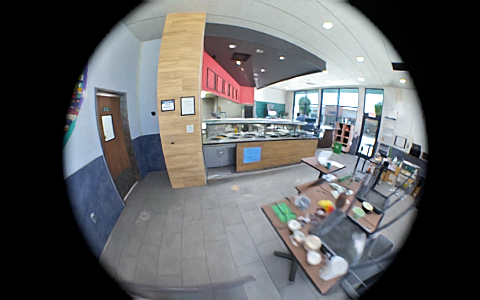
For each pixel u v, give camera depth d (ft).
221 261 3.162
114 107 4.334
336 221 2.039
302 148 10.790
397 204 3.848
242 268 2.950
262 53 8.414
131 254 2.300
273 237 4.228
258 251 3.626
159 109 5.278
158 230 3.879
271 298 1.862
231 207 5.986
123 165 5.502
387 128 8.569
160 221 4.385
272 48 7.043
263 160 9.630
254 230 4.618
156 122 7.752
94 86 2.101
